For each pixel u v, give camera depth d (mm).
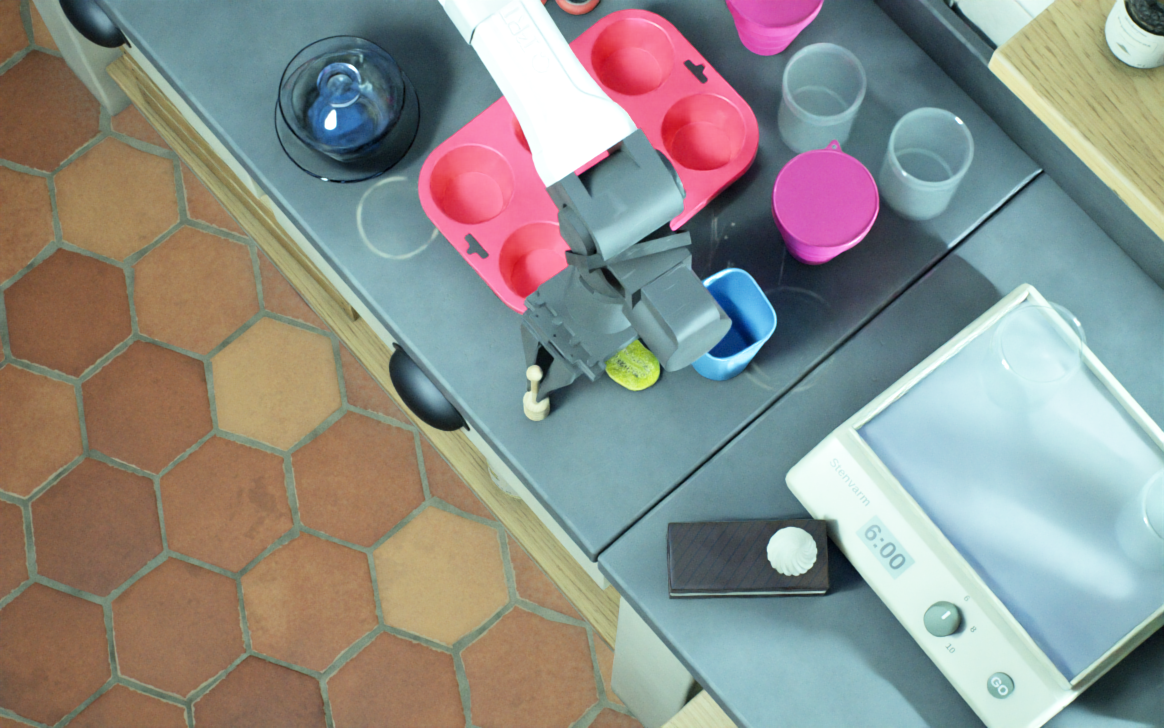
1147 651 1650
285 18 1811
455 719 2492
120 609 2533
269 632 2524
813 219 1653
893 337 1726
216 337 2631
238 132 1781
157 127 2572
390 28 1808
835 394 1712
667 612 1661
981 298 1735
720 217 1756
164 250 2664
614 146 1460
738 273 1641
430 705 2497
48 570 2547
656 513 1684
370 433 2594
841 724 1636
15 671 2512
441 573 2543
